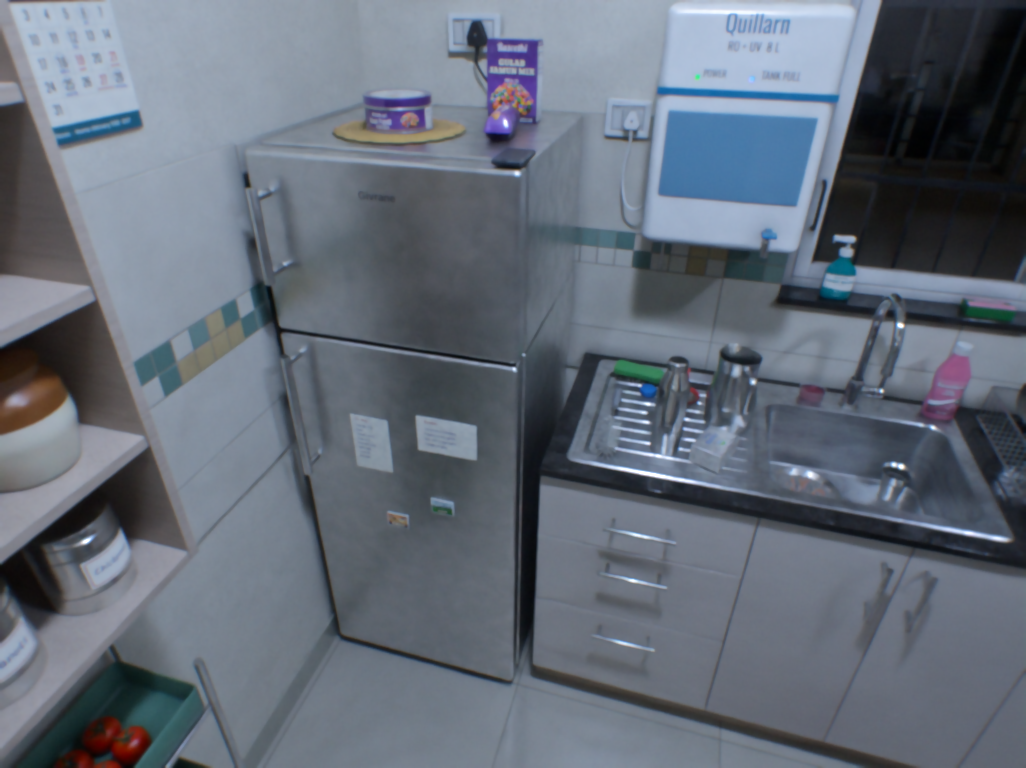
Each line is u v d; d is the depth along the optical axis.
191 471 1.343
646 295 1.857
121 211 1.081
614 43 1.563
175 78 1.156
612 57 1.579
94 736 1.071
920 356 1.725
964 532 1.351
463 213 1.225
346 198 1.279
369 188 1.254
